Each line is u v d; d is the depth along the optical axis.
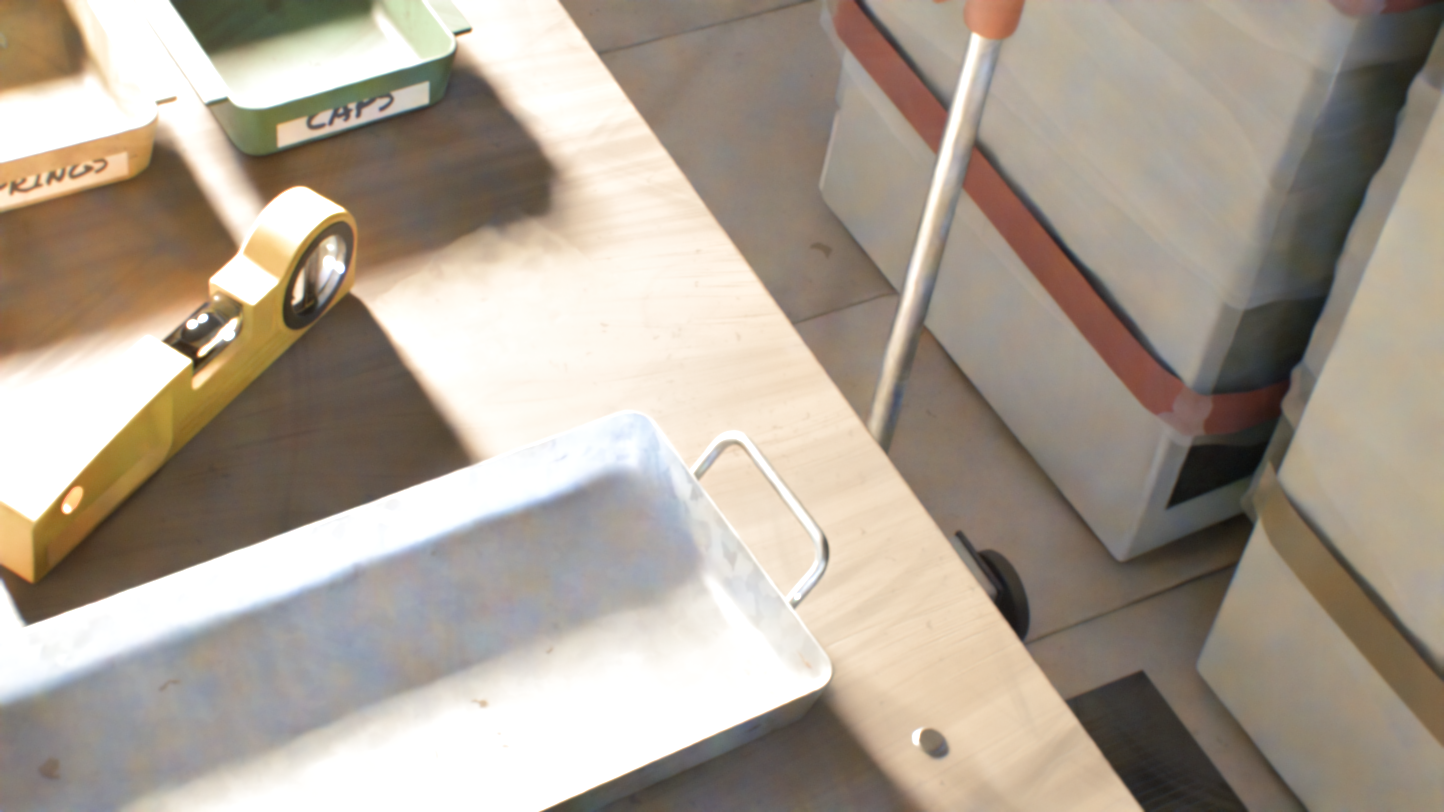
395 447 1.265
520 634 1.198
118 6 1.385
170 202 1.351
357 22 1.455
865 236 2.631
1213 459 2.370
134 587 1.190
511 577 1.219
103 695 1.147
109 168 1.337
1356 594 2.112
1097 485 2.411
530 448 1.234
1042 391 2.444
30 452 1.175
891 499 1.287
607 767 1.158
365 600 1.199
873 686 1.211
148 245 1.329
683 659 1.202
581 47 1.474
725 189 2.706
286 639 1.179
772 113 2.793
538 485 1.249
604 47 2.824
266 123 1.358
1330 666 2.184
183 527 1.216
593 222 1.384
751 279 1.373
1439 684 2.056
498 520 1.239
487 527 1.236
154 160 1.369
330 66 1.429
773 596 1.200
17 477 1.167
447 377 1.299
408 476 1.254
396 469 1.256
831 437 1.308
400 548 1.218
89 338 1.283
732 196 2.700
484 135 1.416
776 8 2.909
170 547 1.207
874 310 2.621
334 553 1.200
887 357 2.032
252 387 1.277
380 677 1.172
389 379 1.293
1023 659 1.233
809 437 1.306
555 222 1.380
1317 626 2.184
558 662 1.191
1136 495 2.364
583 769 1.155
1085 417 2.397
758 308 1.360
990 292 2.471
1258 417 2.303
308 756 1.140
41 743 1.127
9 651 1.127
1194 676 2.373
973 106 1.853
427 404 1.285
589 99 1.447
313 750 1.143
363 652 1.180
